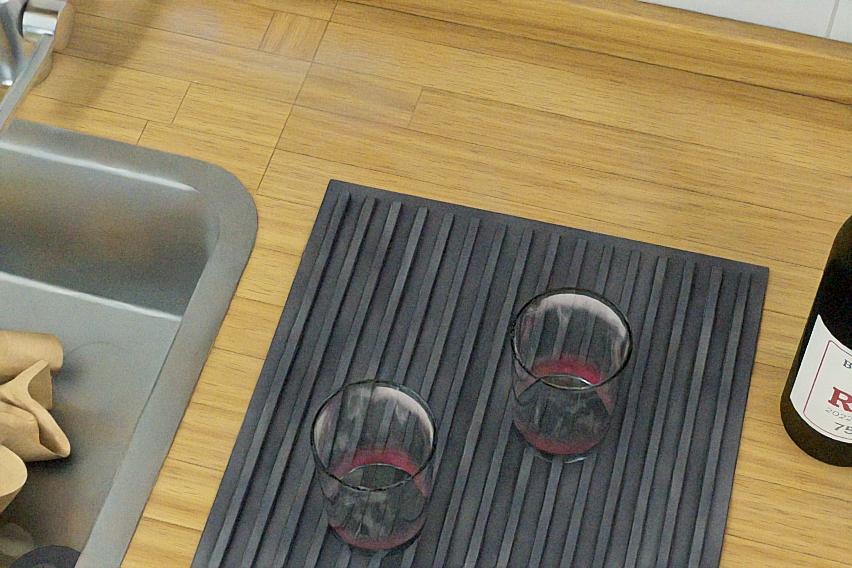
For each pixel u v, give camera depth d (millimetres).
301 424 1045
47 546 1169
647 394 1059
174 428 1047
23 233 1253
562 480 1025
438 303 1098
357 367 1070
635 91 1205
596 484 1024
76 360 1261
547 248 1116
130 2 1253
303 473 1021
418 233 1122
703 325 1081
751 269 1113
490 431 1044
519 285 1100
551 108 1196
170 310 1280
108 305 1289
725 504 1016
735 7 1171
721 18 1183
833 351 947
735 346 1072
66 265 1271
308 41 1231
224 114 1192
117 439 1224
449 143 1178
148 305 1283
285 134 1182
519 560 995
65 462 1213
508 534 998
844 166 1167
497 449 1030
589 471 1022
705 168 1165
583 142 1178
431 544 1001
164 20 1243
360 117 1191
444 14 1234
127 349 1267
